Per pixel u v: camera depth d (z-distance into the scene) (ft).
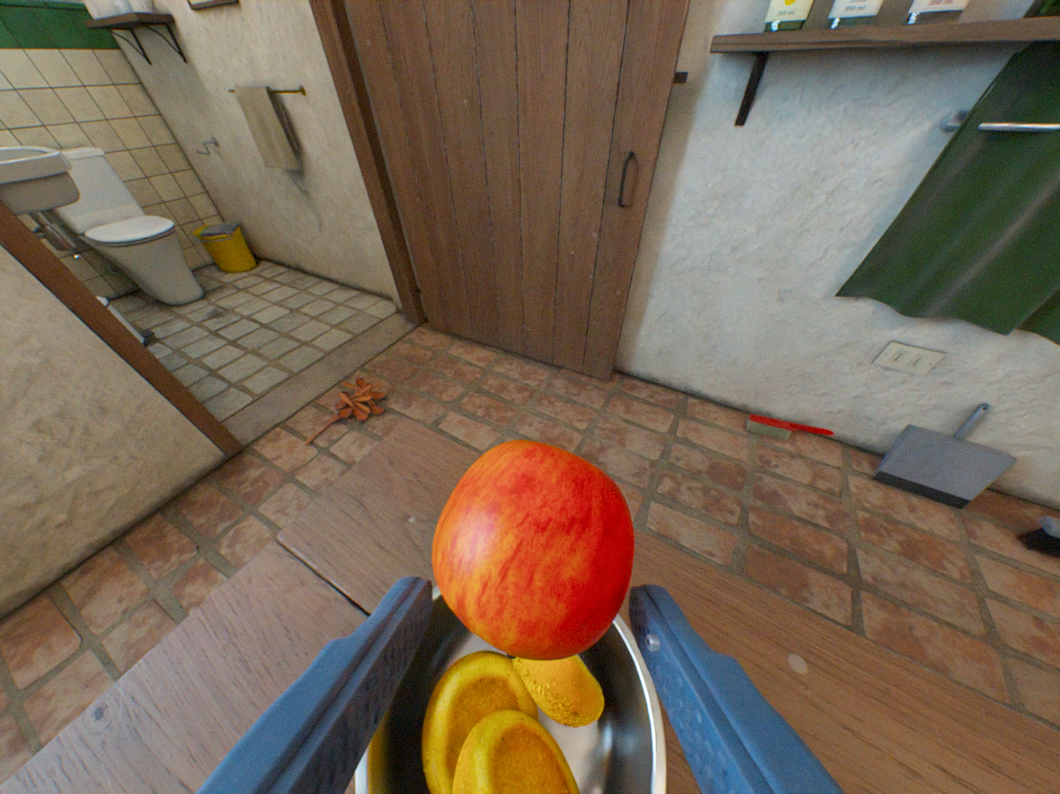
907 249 2.996
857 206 3.046
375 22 3.656
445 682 0.706
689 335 4.566
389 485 1.248
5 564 3.118
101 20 5.736
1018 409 3.356
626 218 3.716
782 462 4.228
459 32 3.364
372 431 4.755
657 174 3.637
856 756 0.740
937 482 3.742
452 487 1.235
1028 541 3.443
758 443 4.454
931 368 3.497
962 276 2.810
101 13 5.746
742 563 3.409
